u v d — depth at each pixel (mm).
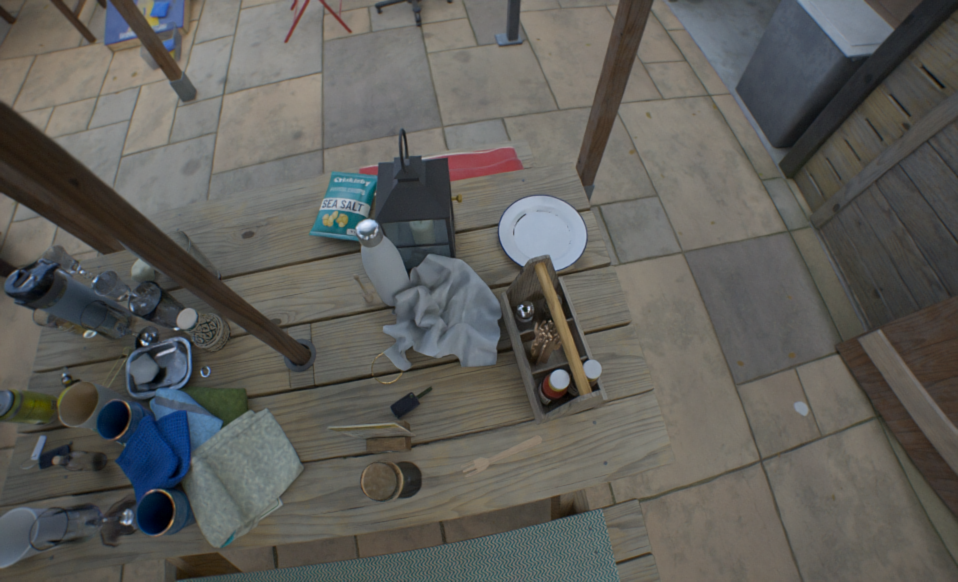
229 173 2006
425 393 839
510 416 826
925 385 1282
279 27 2499
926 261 1357
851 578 1271
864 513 1357
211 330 836
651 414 823
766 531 1348
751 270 1777
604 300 924
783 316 1688
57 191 320
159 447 719
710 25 2504
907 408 1350
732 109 2182
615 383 851
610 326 905
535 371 788
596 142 1524
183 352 870
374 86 2233
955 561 1290
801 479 1417
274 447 784
